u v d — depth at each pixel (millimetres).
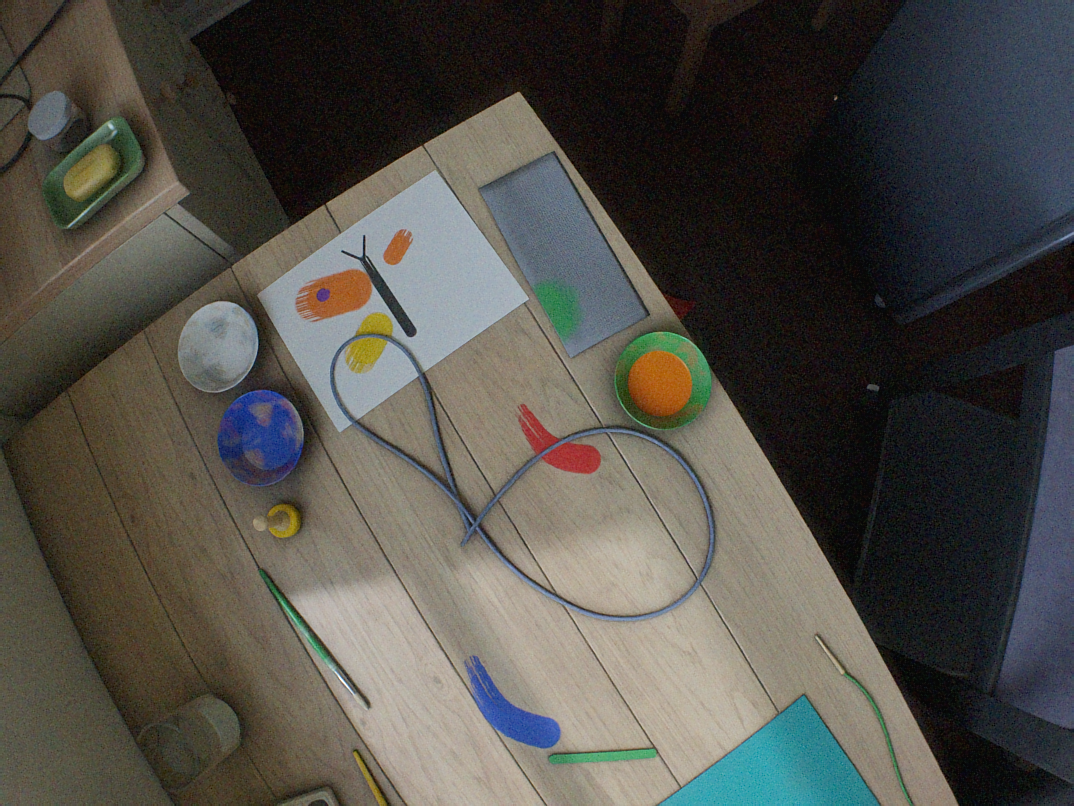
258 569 673
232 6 1562
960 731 1338
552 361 697
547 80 1531
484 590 670
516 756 649
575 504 679
